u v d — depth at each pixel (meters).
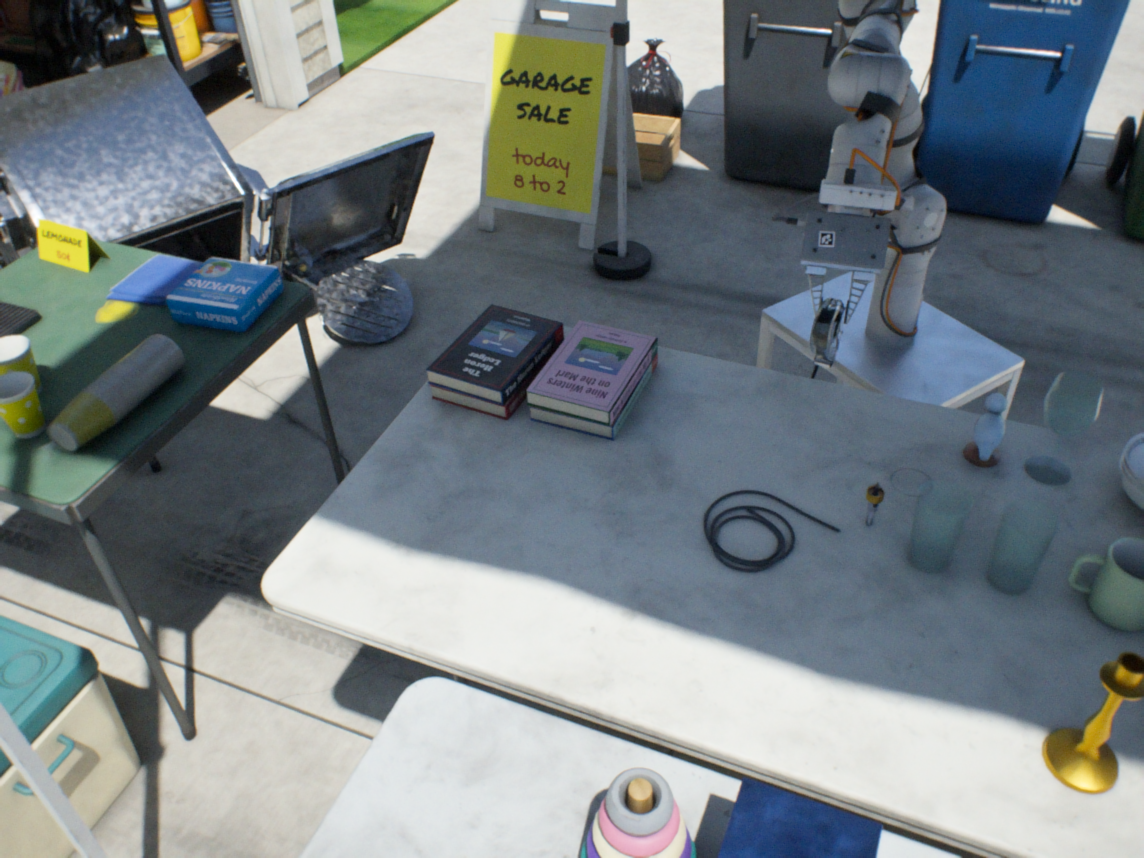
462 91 4.694
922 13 5.314
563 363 1.690
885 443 1.597
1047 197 3.457
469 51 5.099
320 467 2.699
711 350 3.050
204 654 2.232
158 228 2.528
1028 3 3.067
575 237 3.607
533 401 1.648
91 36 4.133
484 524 1.488
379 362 3.059
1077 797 1.128
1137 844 1.084
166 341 1.804
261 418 2.869
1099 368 2.919
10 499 1.639
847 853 0.945
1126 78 4.555
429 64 4.977
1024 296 3.220
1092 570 1.382
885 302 1.940
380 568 1.428
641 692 1.254
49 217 2.428
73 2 4.091
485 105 3.495
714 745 1.195
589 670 1.282
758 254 3.475
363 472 1.585
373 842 1.114
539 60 3.366
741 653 1.294
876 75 1.295
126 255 2.189
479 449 1.618
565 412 1.633
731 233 3.592
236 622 2.299
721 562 1.415
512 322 1.790
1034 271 3.333
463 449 1.620
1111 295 3.208
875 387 1.899
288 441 2.786
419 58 5.045
